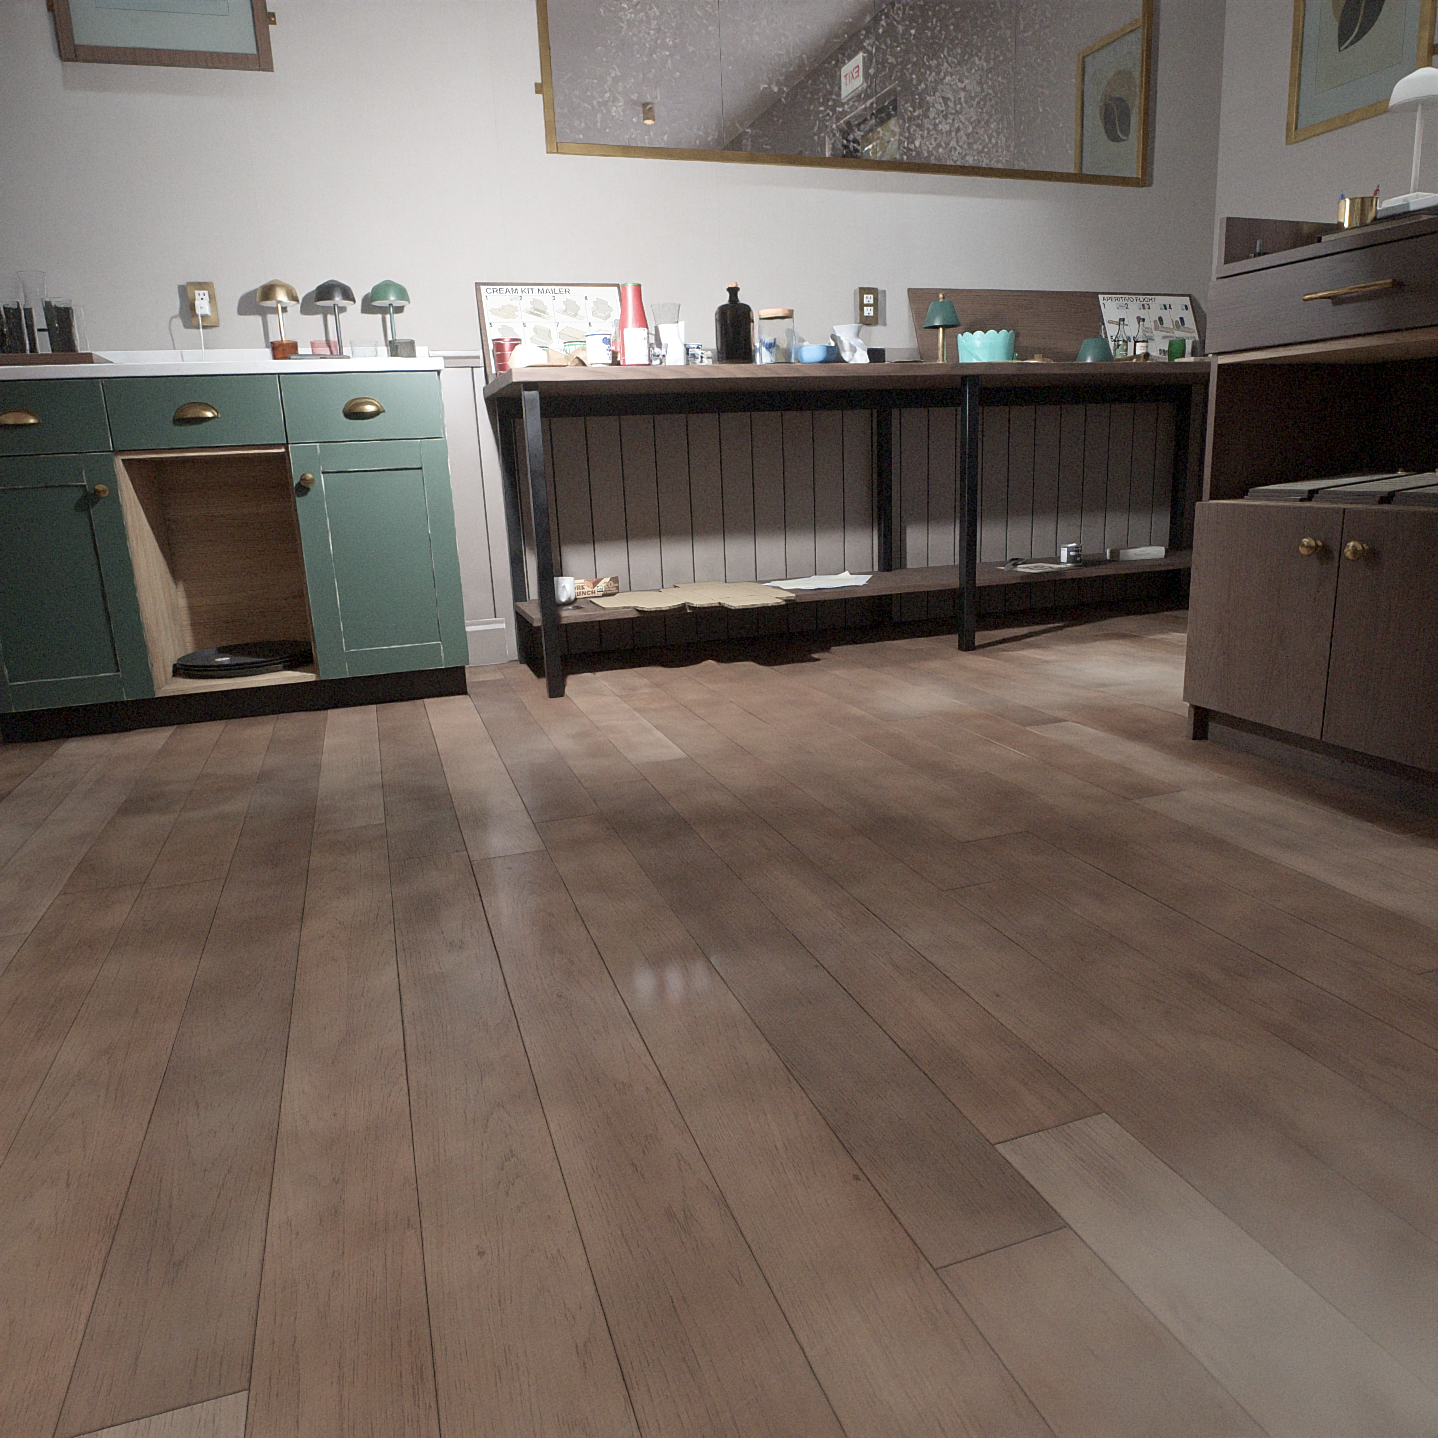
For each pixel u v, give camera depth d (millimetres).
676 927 1416
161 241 2807
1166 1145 932
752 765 2141
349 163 2916
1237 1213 845
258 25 2745
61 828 1922
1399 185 3199
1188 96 3751
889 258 3510
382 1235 862
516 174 3068
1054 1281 786
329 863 1698
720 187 3273
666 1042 1137
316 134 2872
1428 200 1888
